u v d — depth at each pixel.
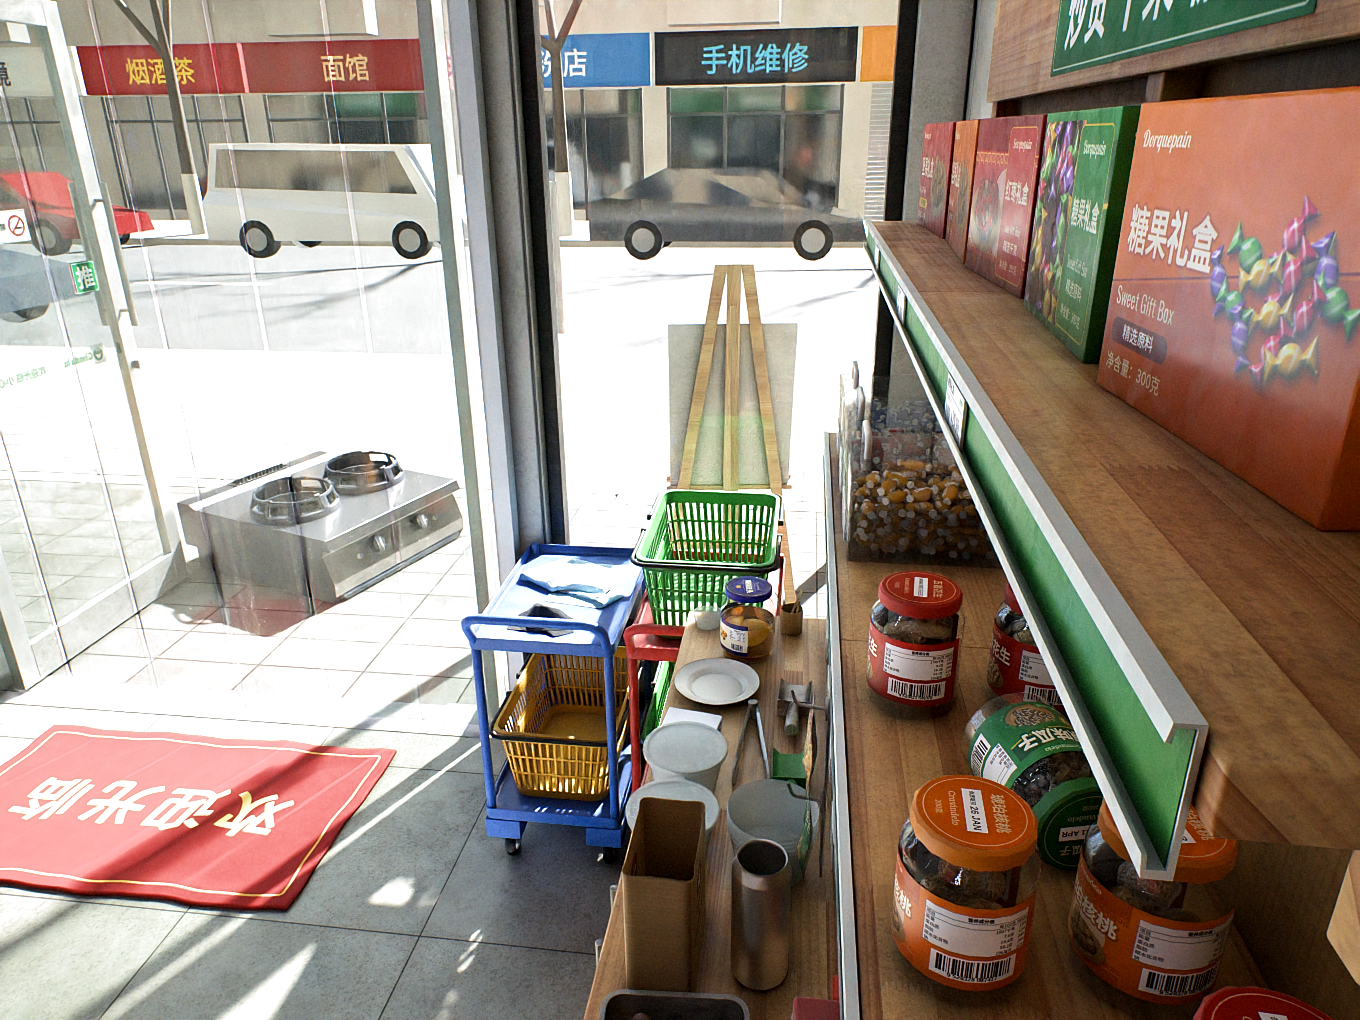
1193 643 0.268
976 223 0.975
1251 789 0.218
